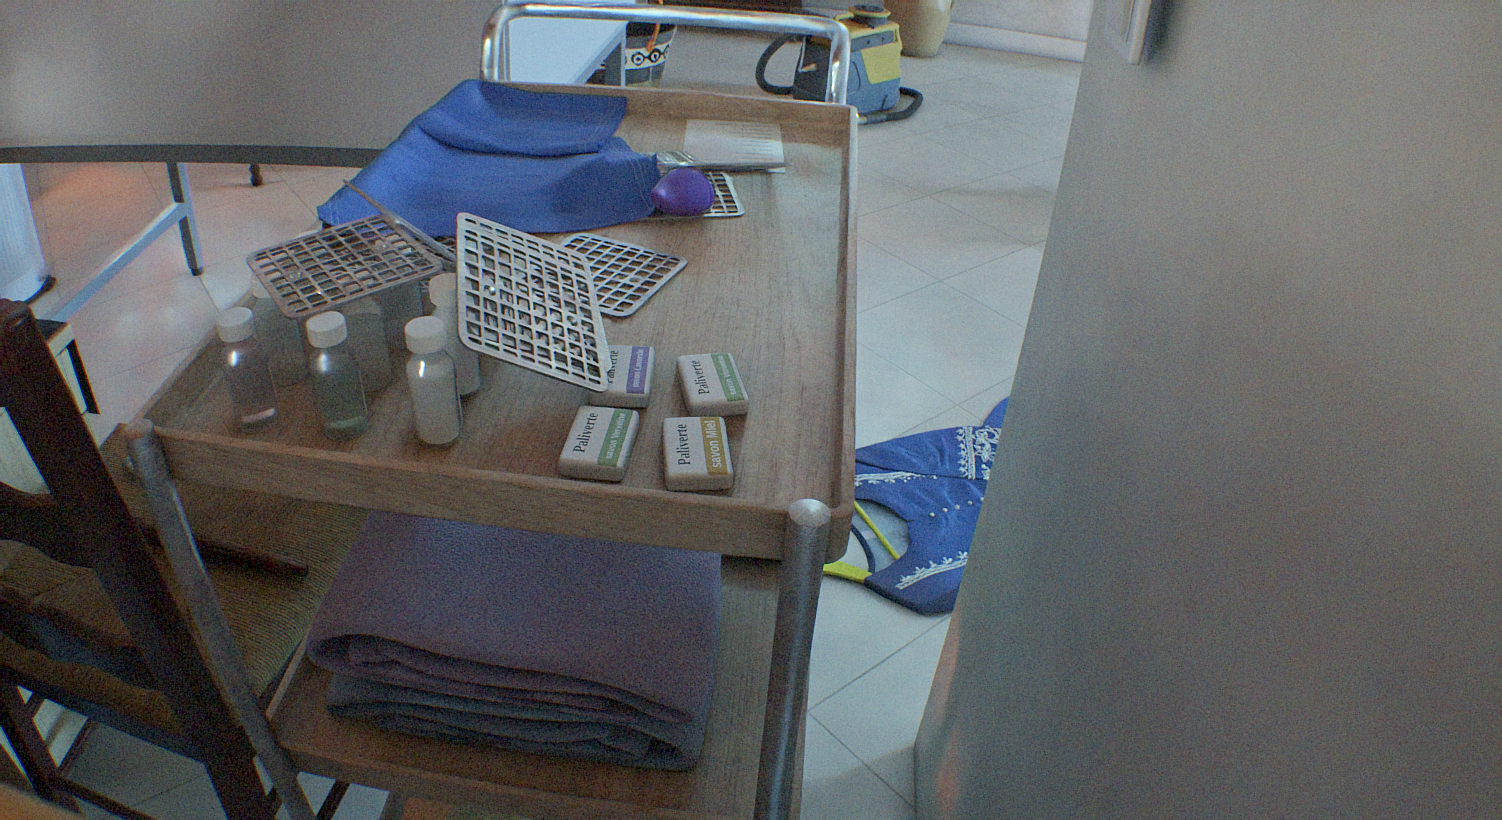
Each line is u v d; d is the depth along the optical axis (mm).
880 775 1381
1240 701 438
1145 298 651
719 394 659
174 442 561
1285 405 434
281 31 1255
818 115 1121
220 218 2703
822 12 4644
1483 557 269
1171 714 521
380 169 898
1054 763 728
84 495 596
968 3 4564
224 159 1395
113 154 1400
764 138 1084
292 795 760
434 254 807
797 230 900
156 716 830
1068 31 4589
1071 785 677
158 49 1276
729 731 845
